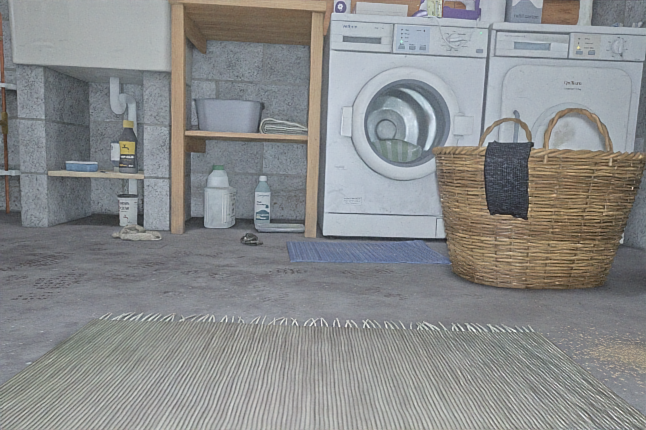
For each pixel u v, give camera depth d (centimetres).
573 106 194.2
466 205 129.3
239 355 78.2
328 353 80.4
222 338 85.2
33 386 65.8
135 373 70.7
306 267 146.3
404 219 199.6
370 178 196.6
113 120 248.5
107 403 61.8
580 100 194.4
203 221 240.2
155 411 60.3
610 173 124.8
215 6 190.8
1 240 171.5
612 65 196.9
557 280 129.0
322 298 114.1
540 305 115.5
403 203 198.5
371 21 189.5
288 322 96.5
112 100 219.6
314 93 196.4
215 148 252.9
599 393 70.1
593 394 69.7
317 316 100.9
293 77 251.4
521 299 120.0
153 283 121.9
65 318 94.4
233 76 249.5
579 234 126.4
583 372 77.0
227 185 219.4
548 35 194.1
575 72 193.1
